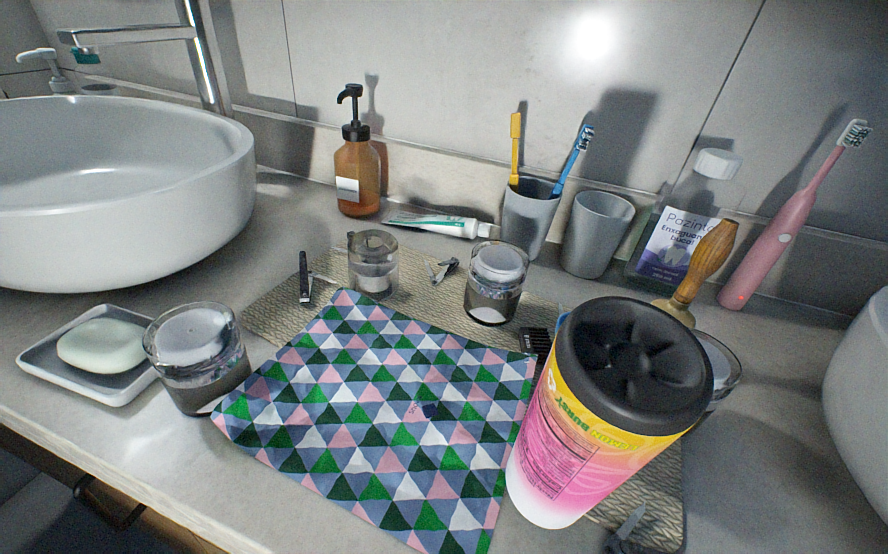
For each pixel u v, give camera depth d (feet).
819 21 1.238
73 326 1.186
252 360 1.182
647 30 1.403
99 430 0.970
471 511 0.887
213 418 0.945
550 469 0.566
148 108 1.869
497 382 1.170
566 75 1.571
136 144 1.955
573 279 1.667
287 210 1.941
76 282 1.193
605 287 1.640
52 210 1.021
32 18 2.411
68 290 1.217
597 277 1.681
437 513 0.878
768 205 1.564
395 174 2.033
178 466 0.917
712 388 0.405
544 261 1.762
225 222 1.428
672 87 1.467
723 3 1.295
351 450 0.979
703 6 1.316
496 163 1.835
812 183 1.293
